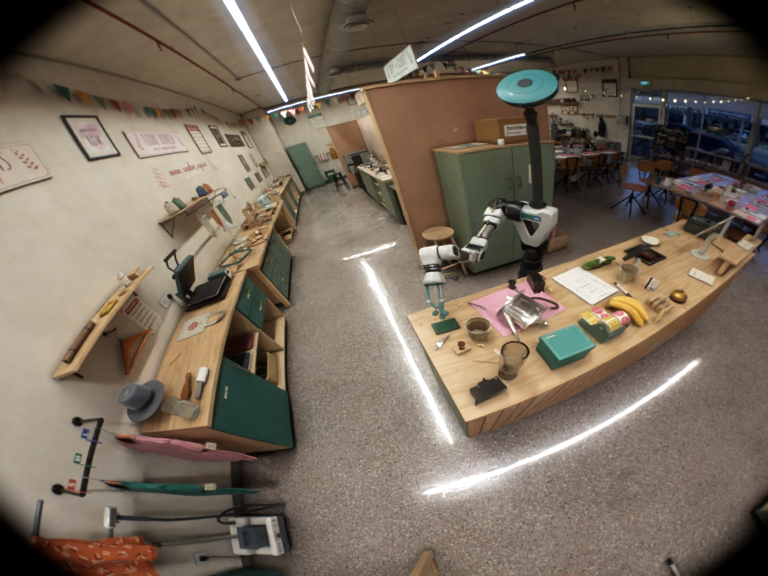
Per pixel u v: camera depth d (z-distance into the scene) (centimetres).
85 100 81.0
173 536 53.5
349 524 95.7
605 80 389.1
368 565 71.0
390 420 153.5
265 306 240.6
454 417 145.8
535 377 74.9
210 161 310.8
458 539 79.0
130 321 120.1
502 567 58.4
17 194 52.7
